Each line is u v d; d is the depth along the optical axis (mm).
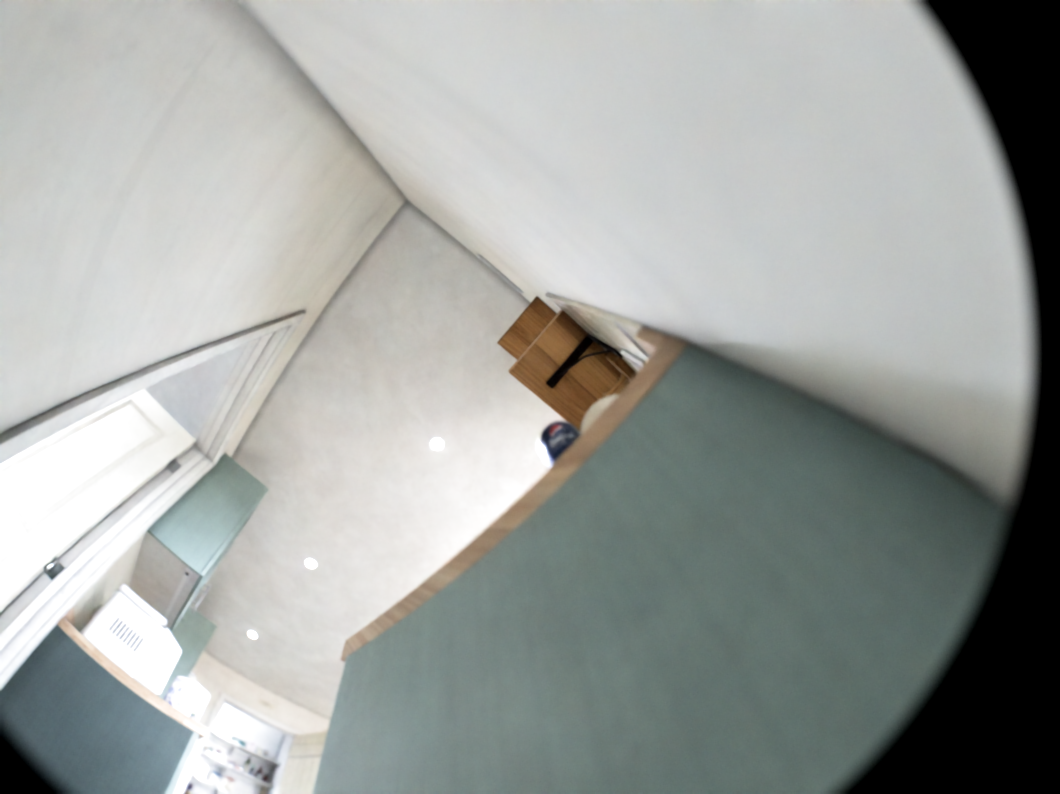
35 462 795
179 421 2019
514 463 2031
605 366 910
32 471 763
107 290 395
